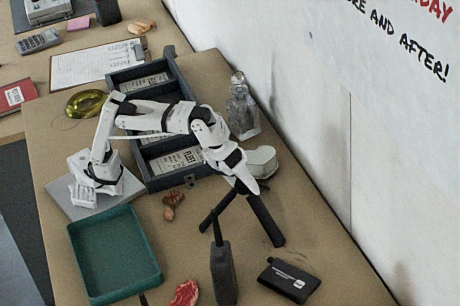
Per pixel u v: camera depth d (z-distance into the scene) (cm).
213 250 102.3
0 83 202.8
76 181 130.9
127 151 141.6
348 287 106.5
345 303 104.0
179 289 109.1
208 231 120.2
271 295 107.2
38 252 210.2
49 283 219.7
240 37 147.1
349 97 97.3
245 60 149.2
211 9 165.7
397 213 93.6
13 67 209.7
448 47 62.8
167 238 120.1
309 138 122.1
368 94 84.5
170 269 114.1
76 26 224.4
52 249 121.2
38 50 216.5
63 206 128.1
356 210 109.6
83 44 215.6
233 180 118.0
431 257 86.9
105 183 122.6
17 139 181.6
